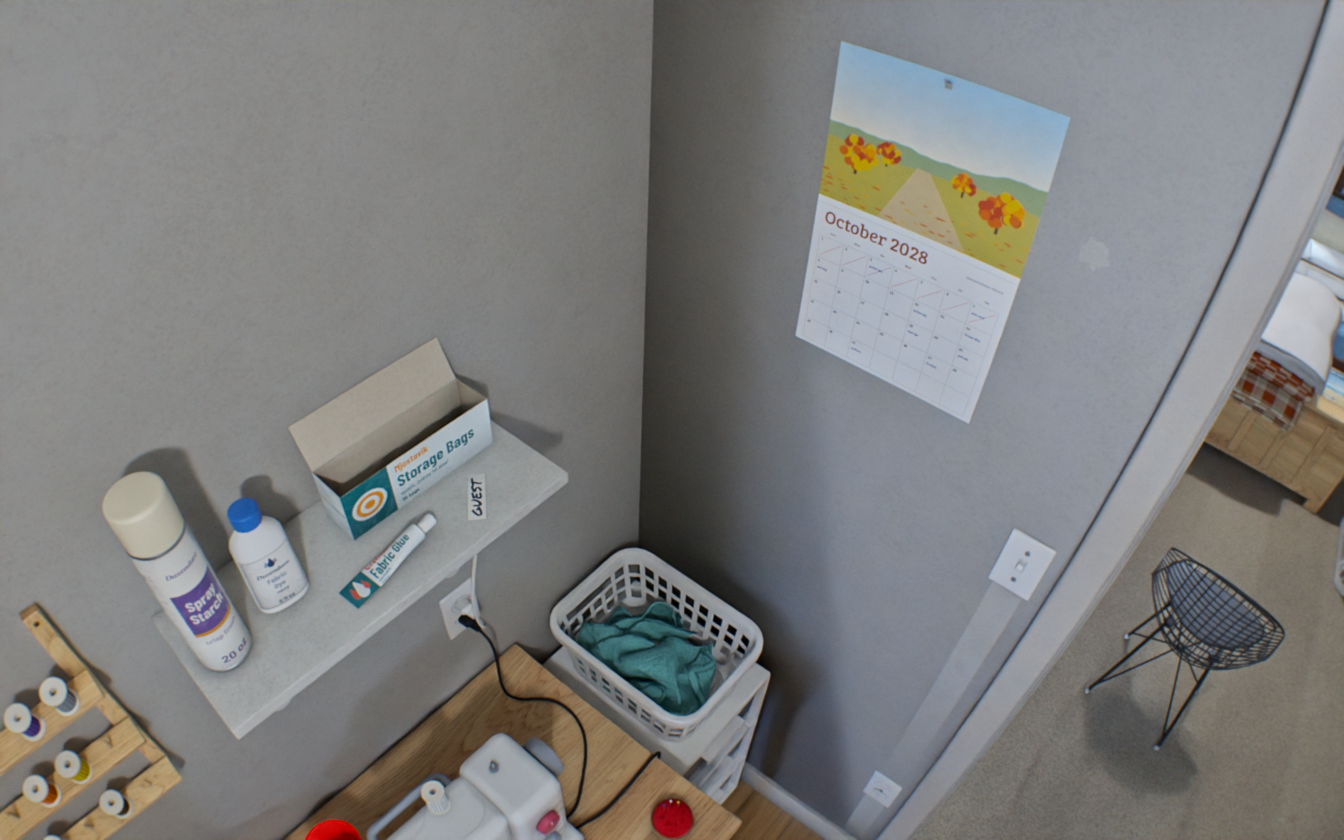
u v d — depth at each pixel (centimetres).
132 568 79.3
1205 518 274.7
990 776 205.0
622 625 161.6
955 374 101.8
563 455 138.5
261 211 74.0
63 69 52.4
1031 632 112.7
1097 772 203.4
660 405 148.0
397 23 75.4
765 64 96.8
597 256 120.2
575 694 146.2
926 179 90.5
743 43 97.2
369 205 84.2
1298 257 68.2
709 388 136.6
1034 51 74.0
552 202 106.9
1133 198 74.8
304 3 66.5
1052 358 91.1
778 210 108.0
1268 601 244.6
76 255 60.7
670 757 149.3
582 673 159.0
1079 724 215.3
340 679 117.7
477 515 96.9
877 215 97.6
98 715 82.5
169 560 67.2
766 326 120.7
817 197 102.6
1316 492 270.6
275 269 78.5
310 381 88.9
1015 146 80.9
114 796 82.7
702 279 124.5
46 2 48.6
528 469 102.8
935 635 129.8
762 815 199.1
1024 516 105.5
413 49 78.5
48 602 71.7
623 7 98.7
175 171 64.9
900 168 92.0
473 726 140.5
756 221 111.5
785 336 119.2
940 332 100.2
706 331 129.9
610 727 141.4
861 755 164.0
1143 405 85.4
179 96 61.7
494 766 105.7
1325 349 241.9
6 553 65.8
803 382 121.5
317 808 127.9
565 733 140.3
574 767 135.4
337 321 88.2
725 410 136.8
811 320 113.8
